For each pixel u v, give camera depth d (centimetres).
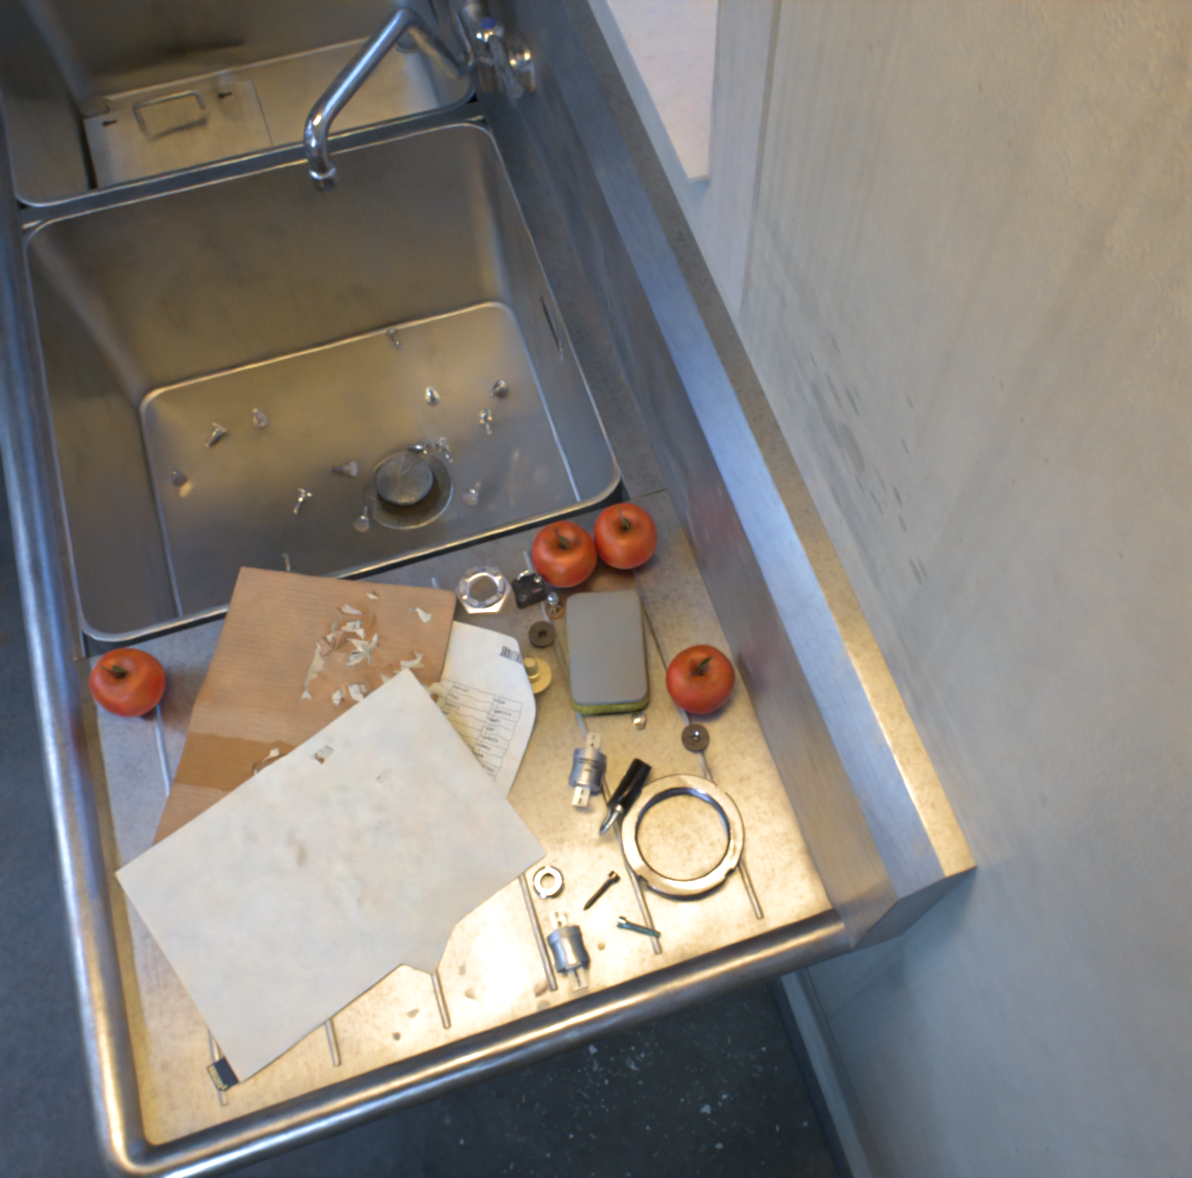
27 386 124.5
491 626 114.9
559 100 115.9
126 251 142.1
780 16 70.3
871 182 64.9
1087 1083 73.0
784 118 74.5
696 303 100.0
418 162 144.8
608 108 109.3
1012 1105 88.5
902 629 81.1
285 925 102.7
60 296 141.0
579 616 112.0
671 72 96.0
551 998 100.8
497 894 104.3
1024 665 64.2
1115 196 44.5
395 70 188.9
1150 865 57.1
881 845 83.8
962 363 60.7
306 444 160.0
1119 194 44.3
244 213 142.9
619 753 109.8
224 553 153.1
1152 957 59.7
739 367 97.3
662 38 97.6
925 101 56.4
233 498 156.5
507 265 160.9
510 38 132.8
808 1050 172.4
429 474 155.0
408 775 107.8
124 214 137.5
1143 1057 64.2
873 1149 146.5
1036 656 62.4
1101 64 43.1
